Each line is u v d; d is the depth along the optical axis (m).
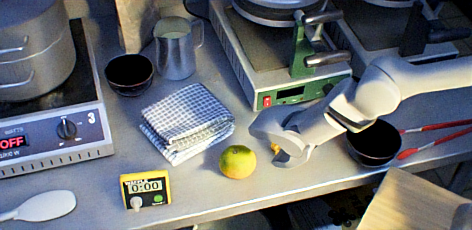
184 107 1.276
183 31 1.431
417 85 0.790
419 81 0.786
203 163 1.251
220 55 1.506
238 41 1.408
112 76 1.400
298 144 0.986
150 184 1.124
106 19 1.609
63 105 1.229
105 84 1.423
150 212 1.161
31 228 1.131
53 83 1.243
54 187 1.201
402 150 1.284
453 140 1.307
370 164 1.205
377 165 1.209
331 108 0.877
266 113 1.061
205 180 1.219
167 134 1.216
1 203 1.172
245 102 1.385
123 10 1.395
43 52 1.171
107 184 1.208
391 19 1.478
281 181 1.219
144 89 1.359
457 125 1.326
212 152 1.273
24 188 1.199
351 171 1.241
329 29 1.531
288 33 1.431
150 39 1.519
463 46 2.955
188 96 1.299
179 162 1.244
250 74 1.325
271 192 1.199
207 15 1.628
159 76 1.446
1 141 1.184
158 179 1.121
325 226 1.736
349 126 0.891
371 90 0.813
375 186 1.850
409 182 1.185
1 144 1.182
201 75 1.451
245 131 1.319
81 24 1.426
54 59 1.211
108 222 1.143
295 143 0.985
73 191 1.195
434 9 1.282
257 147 1.285
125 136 1.304
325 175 1.232
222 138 1.292
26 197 1.183
